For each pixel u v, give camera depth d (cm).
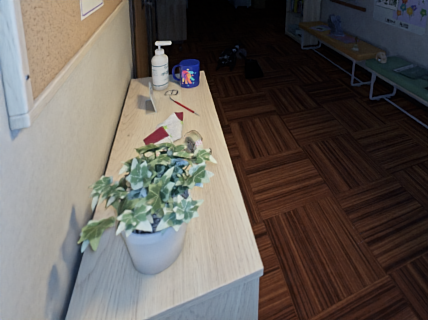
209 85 292.4
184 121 91.6
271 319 107.1
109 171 69.8
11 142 31.1
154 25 343.2
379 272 125.0
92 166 61.7
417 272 125.7
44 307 37.5
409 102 276.5
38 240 36.5
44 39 37.4
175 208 44.1
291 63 362.4
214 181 68.2
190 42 426.5
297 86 299.4
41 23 36.6
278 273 122.7
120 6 93.2
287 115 244.3
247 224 57.8
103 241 53.1
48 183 39.9
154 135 82.1
